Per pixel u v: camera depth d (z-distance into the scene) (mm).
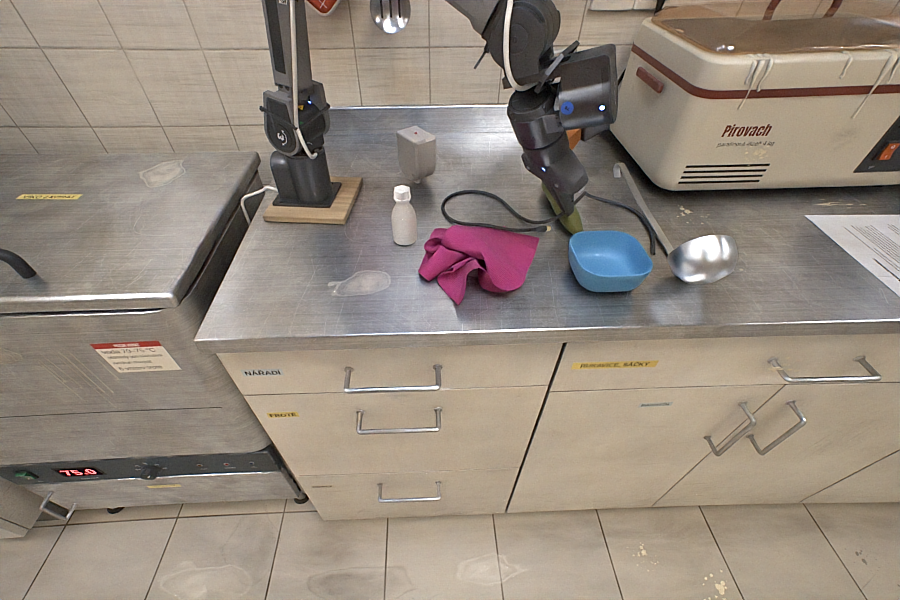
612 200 732
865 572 1092
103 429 791
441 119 911
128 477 953
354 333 514
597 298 558
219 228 681
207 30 789
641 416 733
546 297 559
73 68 829
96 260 597
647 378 644
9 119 895
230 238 718
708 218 693
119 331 593
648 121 742
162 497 1049
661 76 698
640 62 763
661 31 704
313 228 672
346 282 580
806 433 805
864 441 837
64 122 902
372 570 1083
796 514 1186
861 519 1180
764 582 1072
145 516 1178
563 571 1083
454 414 700
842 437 822
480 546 1123
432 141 702
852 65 589
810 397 704
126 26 781
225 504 1199
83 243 626
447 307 546
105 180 761
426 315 535
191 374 675
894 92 616
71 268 584
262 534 1144
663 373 635
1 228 652
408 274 592
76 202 707
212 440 842
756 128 644
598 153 863
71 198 715
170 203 705
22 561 1108
